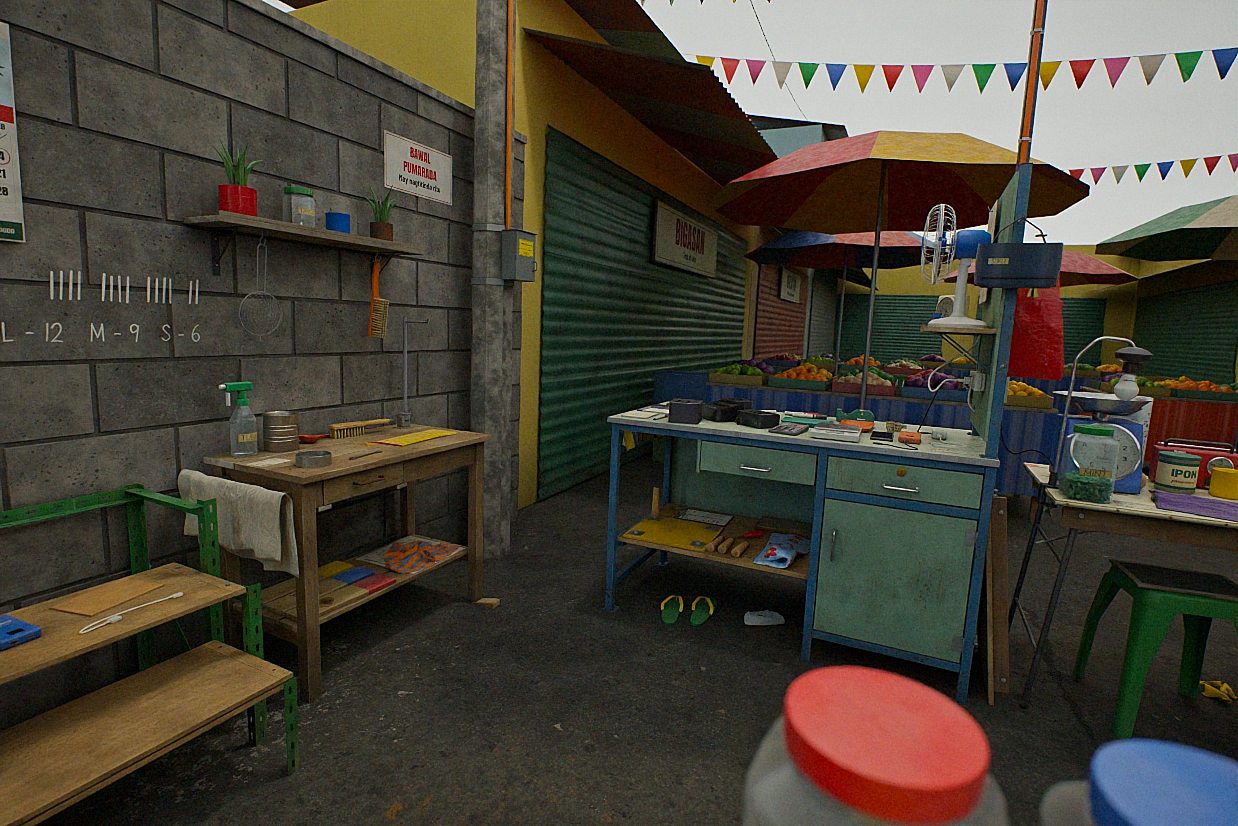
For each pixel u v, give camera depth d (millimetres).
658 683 1987
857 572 2038
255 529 1663
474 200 2775
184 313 1821
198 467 1900
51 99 1493
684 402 2284
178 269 1794
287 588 2029
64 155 1527
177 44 1731
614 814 1442
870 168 4369
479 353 2836
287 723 1501
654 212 5035
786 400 4491
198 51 1783
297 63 2070
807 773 297
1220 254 5681
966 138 3337
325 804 1433
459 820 1405
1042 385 8389
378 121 2398
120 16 1603
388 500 2629
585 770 1583
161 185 1736
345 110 2252
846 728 305
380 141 2414
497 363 2845
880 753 287
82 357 1603
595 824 1411
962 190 4341
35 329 1509
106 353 1651
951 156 3008
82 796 1118
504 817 1420
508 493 2992
